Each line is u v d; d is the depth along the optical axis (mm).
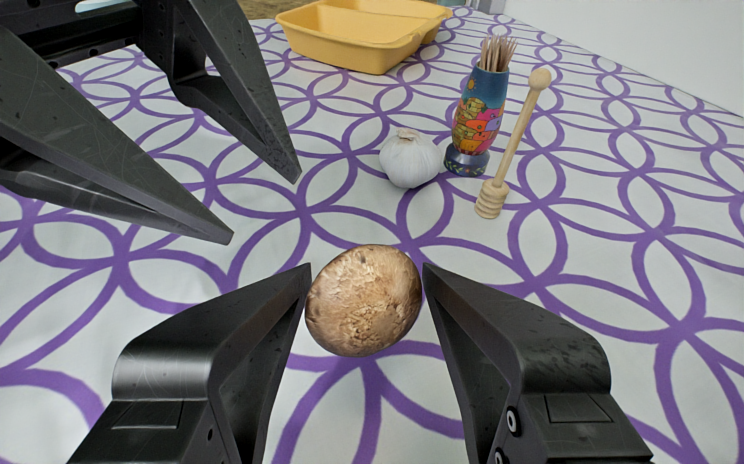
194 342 71
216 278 212
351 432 157
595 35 535
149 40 141
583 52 546
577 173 310
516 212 269
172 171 285
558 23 585
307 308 122
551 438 61
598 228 261
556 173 309
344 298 118
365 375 175
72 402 160
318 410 163
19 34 114
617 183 302
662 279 229
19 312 191
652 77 480
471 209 269
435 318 128
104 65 425
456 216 262
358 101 389
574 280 225
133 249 225
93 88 381
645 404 172
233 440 79
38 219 240
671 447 159
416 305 131
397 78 440
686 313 211
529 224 260
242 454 92
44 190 105
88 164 89
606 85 456
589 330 199
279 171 147
